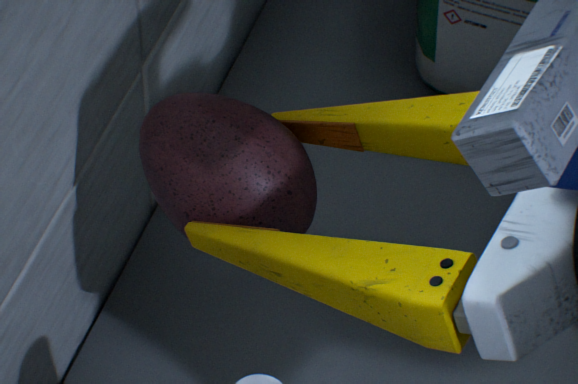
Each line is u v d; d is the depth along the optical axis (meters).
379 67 0.779
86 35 0.557
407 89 0.769
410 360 0.663
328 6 0.807
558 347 0.670
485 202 0.722
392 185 0.727
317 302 0.681
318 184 0.726
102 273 0.667
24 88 0.512
